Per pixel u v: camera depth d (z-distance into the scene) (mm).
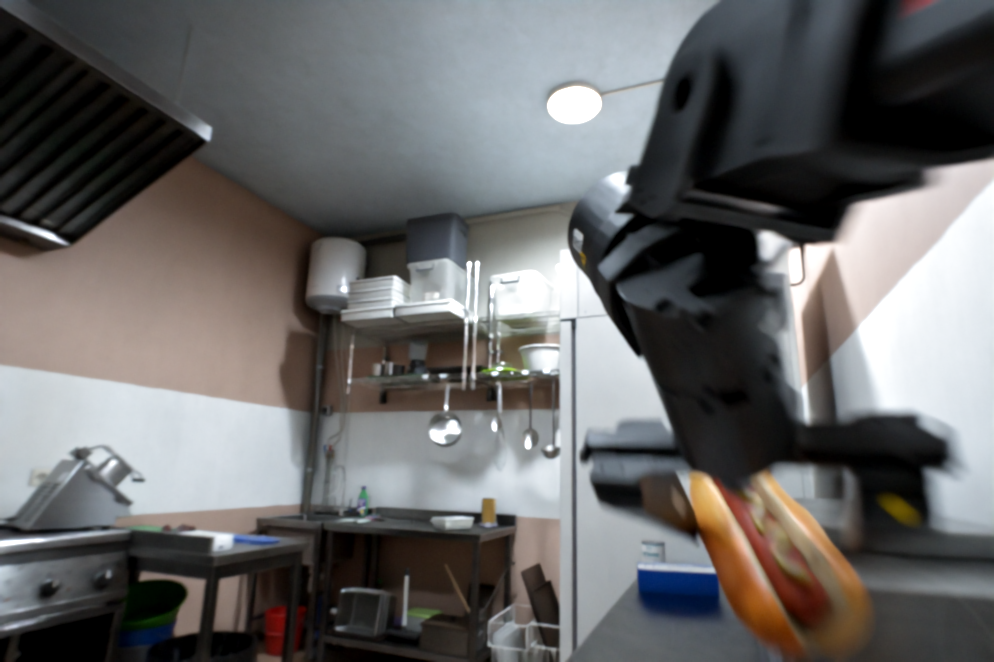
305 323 4605
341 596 3558
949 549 696
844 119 137
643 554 1728
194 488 3531
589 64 2747
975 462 910
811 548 284
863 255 1482
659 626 1177
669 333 206
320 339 4681
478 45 2641
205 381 3659
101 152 2390
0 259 2628
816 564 277
